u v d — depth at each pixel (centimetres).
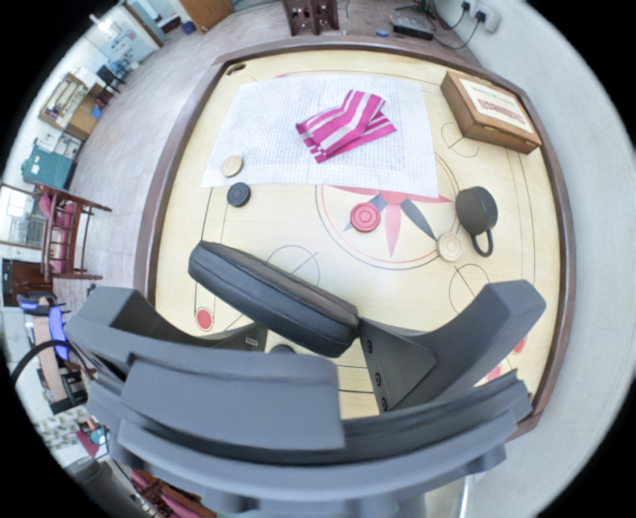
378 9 35.1
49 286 126.7
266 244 21.7
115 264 101.9
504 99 15.5
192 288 22.4
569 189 16.3
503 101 15.5
